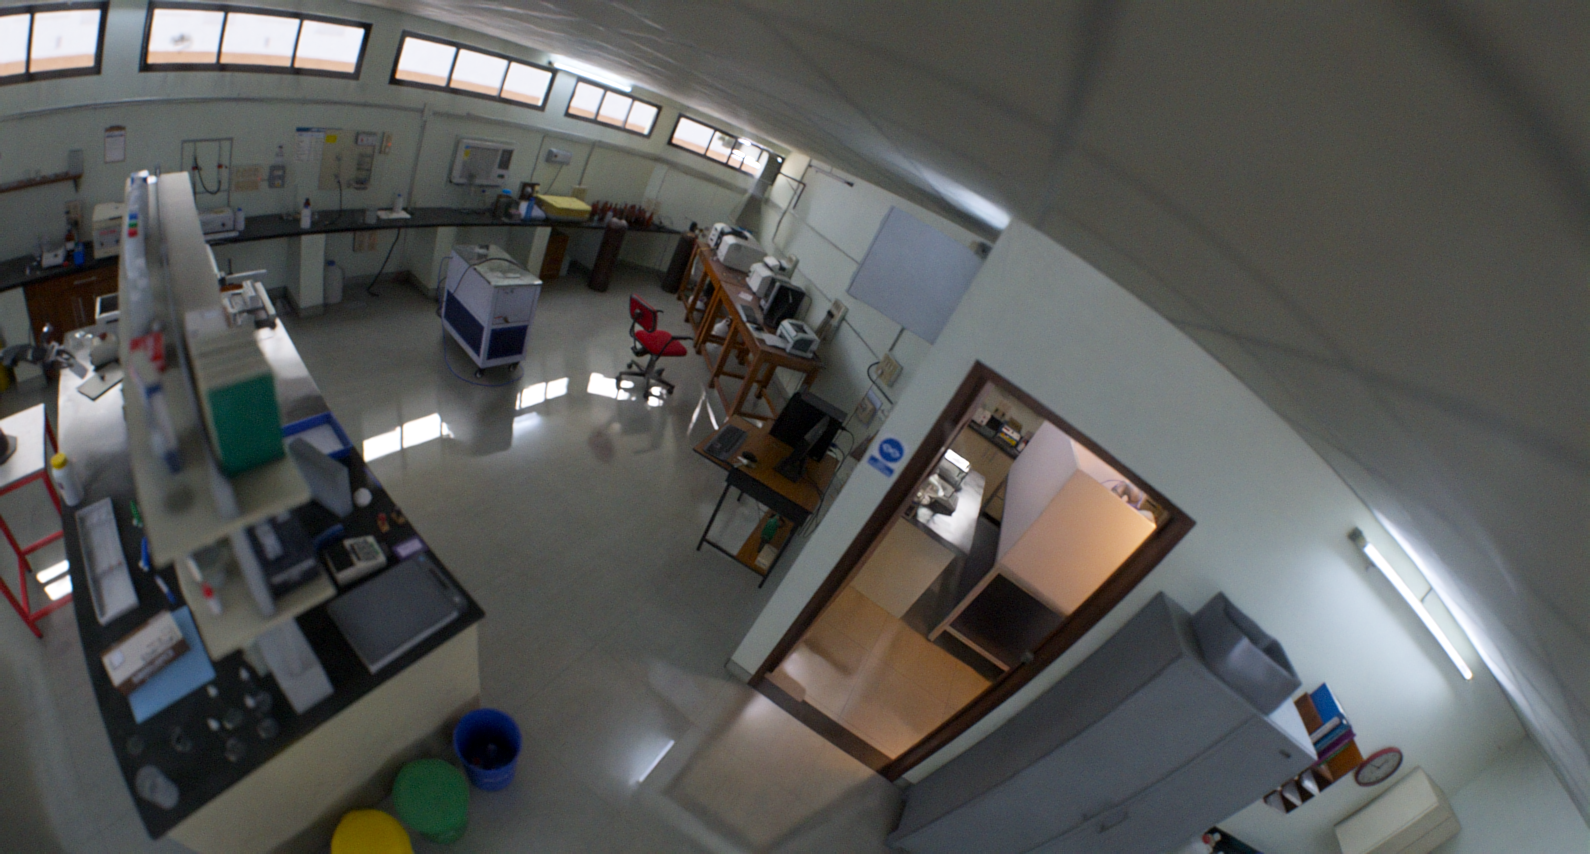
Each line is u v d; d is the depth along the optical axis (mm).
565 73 4111
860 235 4925
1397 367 315
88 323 1199
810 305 5570
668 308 6422
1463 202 108
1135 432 1477
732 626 2897
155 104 1141
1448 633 1031
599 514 3097
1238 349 914
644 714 2194
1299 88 155
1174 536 1509
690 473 3887
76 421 704
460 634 1323
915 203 4137
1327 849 1462
